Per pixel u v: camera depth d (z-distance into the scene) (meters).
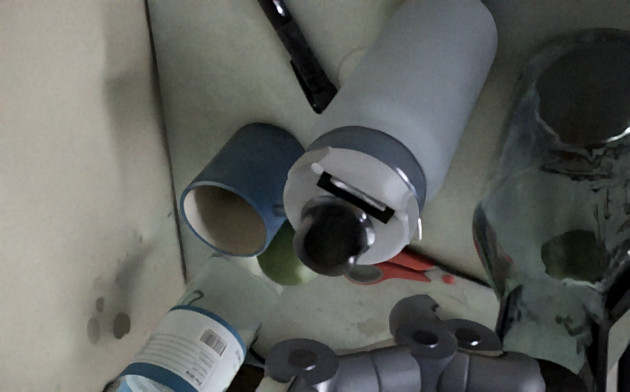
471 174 0.498
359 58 0.470
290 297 0.695
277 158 0.515
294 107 0.522
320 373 0.143
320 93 0.482
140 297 0.665
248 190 0.481
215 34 0.507
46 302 0.516
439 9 0.374
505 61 0.430
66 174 0.488
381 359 0.151
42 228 0.482
